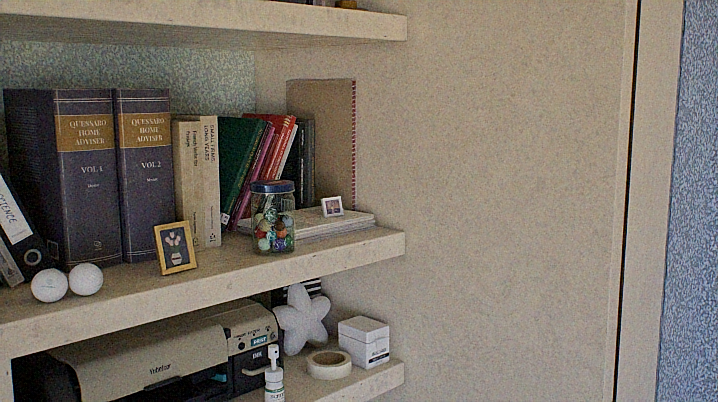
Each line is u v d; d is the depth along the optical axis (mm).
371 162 1329
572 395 1081
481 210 1161
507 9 1080
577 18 1000
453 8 1151
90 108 980
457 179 1188
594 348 1044
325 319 1483
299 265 1104
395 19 1199
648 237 1099
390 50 1261
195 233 1122
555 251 1071
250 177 1299
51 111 964
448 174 1201
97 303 867
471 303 1199
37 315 817
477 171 1157
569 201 1044
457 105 1169
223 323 1163
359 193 1363
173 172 1108
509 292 1141
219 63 1487
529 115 1075
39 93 987
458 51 1155
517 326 1138
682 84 1125
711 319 1300
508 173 1114
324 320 1486
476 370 1209
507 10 1080
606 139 991
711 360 1310
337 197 1303
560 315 1078
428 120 1218
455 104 1172
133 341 1063
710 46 1197
